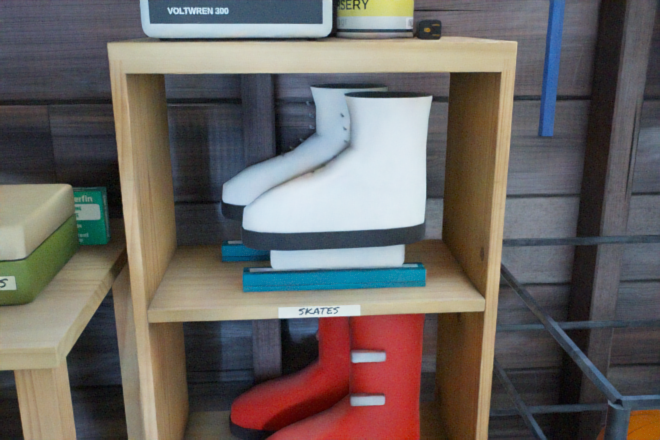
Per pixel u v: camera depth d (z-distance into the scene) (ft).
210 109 3.755
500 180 2.780
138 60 2.521
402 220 2.917
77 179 3.806
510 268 4.196
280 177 3.219
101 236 3.129
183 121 3.761
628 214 3.819
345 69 2.596
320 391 3.567
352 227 2.876
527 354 4.392
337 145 3.192
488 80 2.819
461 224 3.311
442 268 3.299
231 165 3.857
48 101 3.714
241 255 3.390
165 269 3.266
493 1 3.723
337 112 3.141
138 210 2.704
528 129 3.945
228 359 4.220
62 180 3.800
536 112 3.920
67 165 3.778
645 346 4.447
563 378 4.395
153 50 2.515
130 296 3.484
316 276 3.017
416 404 3.226
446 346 3.689
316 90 3.143
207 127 3.782
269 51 2.552
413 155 2.837
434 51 2.604
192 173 3.851
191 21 2.558
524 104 3.900
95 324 4.077
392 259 3.036
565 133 3.972
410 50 2.595
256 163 3.549
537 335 4.357
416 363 3.138
